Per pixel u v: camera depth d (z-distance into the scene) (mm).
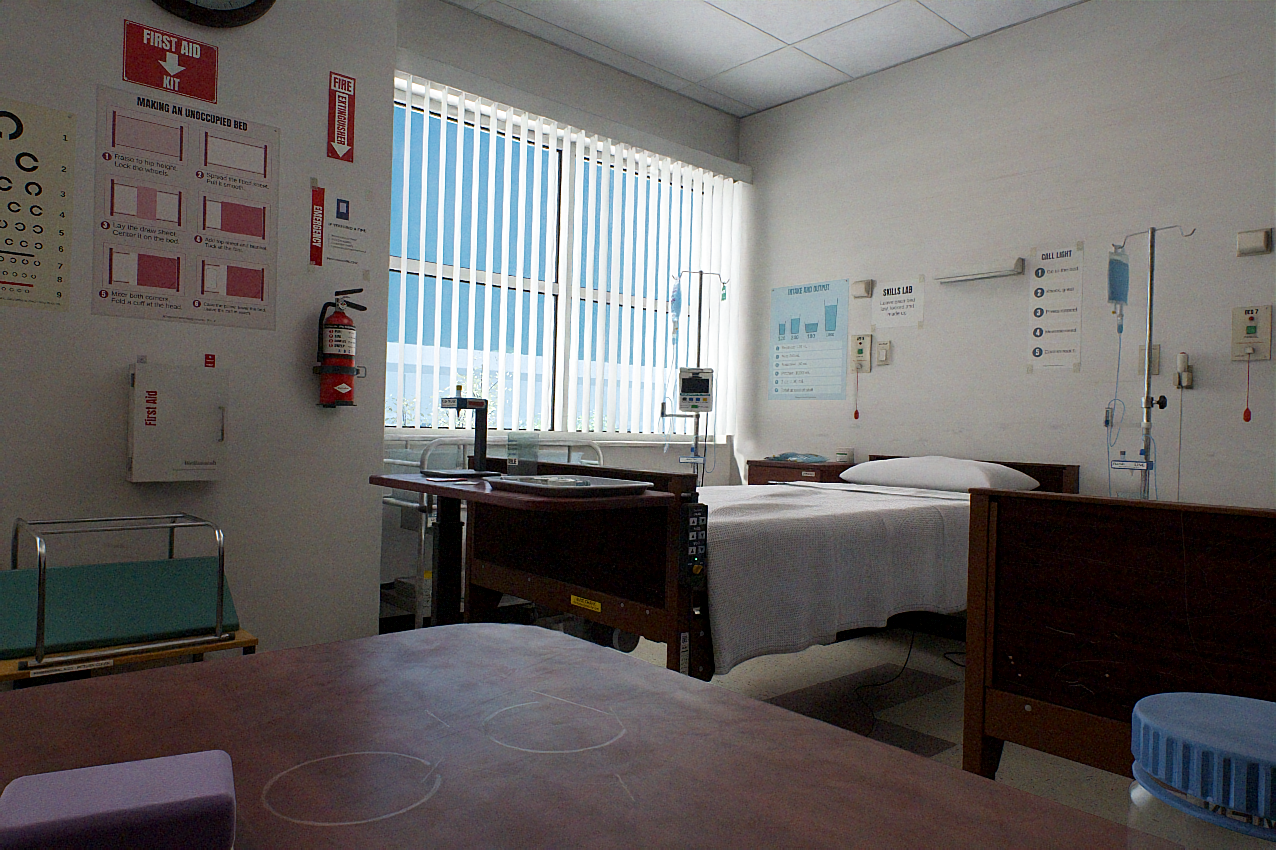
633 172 4151
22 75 2280
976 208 3719
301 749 378
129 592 2219
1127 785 2214
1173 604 1123
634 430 4238
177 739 386
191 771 287
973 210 3730
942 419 3818
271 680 476
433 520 2940
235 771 353
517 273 3787
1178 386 3101
